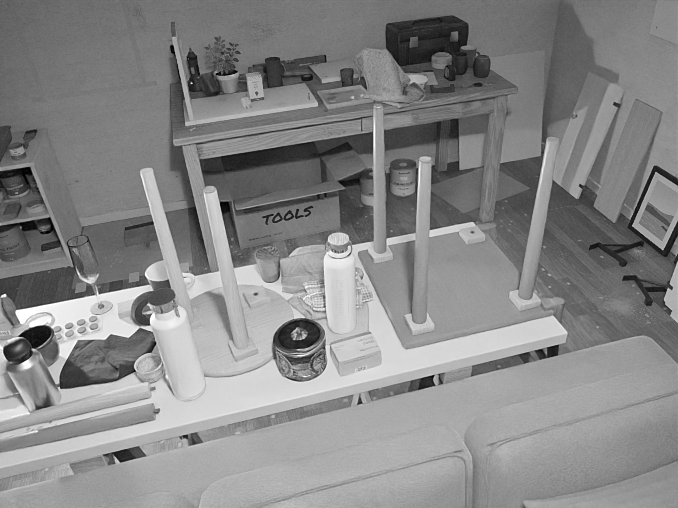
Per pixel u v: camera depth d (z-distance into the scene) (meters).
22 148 2.650
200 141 2.433
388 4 3.074
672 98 2.645
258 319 1.429
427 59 3.024
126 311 1.487
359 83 2.833
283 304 1.470
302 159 3.259
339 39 3.113
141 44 2.875
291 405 1.256
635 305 2.520
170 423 1.209
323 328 1.293
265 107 2.591
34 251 3.014
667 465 1.133
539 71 3.501
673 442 1.137
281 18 2.976
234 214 2.922
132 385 1.263
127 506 0.990
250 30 2.970
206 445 1.130
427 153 3.658
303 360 1.242
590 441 1.076
